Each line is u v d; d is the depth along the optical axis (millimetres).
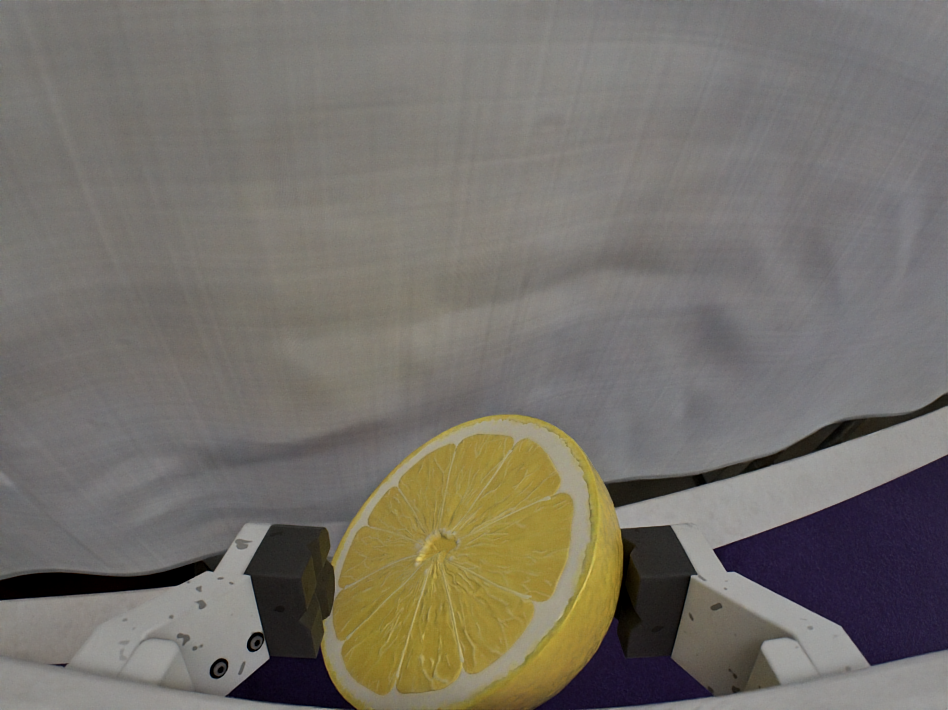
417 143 80
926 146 111
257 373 112
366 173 82
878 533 228
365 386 123
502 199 95
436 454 114
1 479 121
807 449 539
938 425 281
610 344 153
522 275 114
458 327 118
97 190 76
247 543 87
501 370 139
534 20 71
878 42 90
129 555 170
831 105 102
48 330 94
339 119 74
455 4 65
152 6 56
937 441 273
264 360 109
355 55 67
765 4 81
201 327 101
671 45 84
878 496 241
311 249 90
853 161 115
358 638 92
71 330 96
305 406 123
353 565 106
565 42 75
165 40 59
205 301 96
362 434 137
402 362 120
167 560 182
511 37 72
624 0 74
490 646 75
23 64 58
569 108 86
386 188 85
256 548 86
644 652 85
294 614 82
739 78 93
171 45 60
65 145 69
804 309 157
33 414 106
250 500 163
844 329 172
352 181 82
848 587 209
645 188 110
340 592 103
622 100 90
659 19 79
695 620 80
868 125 106
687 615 81
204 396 119
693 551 86
